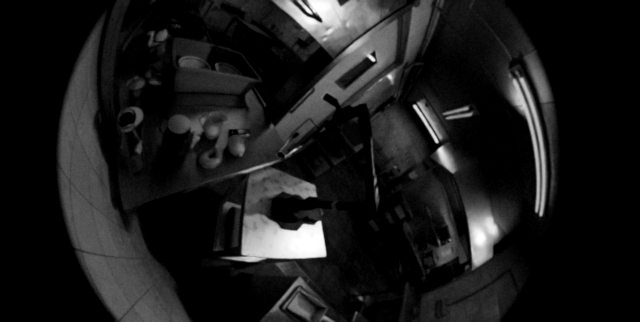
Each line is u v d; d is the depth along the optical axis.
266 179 0.741
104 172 0.118
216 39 2.339
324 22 0.391
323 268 1.499
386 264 2.185
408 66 1.313
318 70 0.705
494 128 0.617
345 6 0.338
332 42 0.519
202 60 0.595
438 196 2.018
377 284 1.938
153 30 0.367
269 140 0.799
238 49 1.579
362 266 1.995
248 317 0.296
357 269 1.872
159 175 0.295
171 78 0.426
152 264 0.261
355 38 0.549
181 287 0.476
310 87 0.824
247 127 0.723
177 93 0.463
